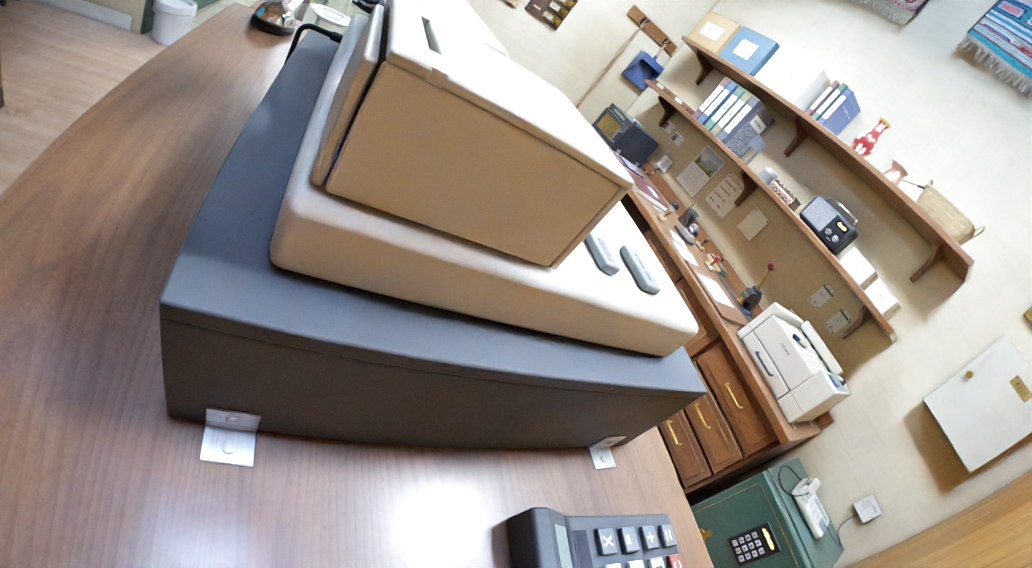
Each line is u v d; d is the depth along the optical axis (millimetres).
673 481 412
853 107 1441
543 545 239
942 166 1143
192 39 446
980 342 931
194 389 175
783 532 1011
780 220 1768
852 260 1280
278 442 222
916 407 1078
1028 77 812
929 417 1027
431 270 194
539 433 311
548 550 237
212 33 486
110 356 185
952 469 899
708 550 1191
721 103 1951
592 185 187
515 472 311
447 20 265
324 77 334
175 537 151
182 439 186
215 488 181
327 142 148
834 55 1616
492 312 229
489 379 224
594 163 178
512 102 158
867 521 1090
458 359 206
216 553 159
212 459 189
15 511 105
